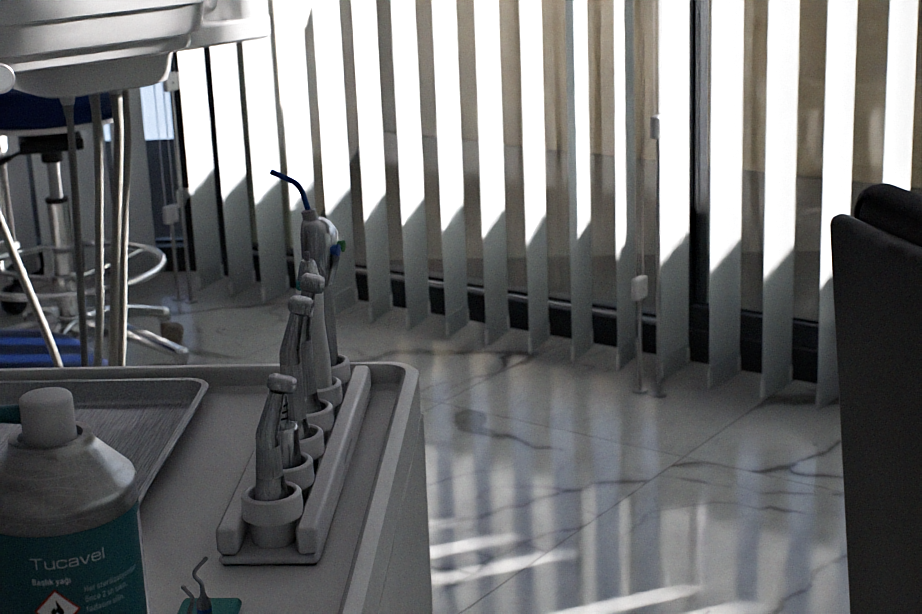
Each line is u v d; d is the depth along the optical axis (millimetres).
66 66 1734
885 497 1237
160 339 3710
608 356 3827
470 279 4223
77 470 637
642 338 3835
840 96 3241
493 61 3743
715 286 3475
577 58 3581
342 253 4154
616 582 2729
